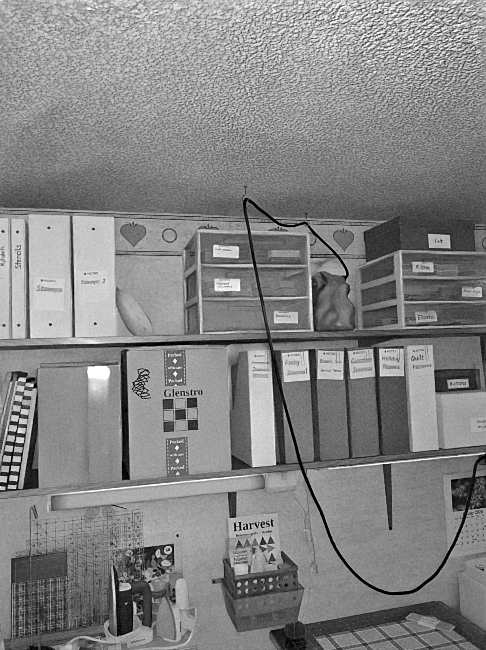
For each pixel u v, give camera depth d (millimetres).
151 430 1413
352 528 1887
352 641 1674
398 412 1650
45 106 1032
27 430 1367
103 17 776
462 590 1912
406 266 1719
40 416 1366
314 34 836
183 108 1062
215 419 1460
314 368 1600
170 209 1751
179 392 1440
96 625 1560
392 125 1178
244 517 1766
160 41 839
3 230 1388
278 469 1530
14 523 1602
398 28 829
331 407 1592
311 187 1583
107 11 763
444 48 889
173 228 1795
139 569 1635
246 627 1605
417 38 858
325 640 1687
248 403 1540
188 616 1577
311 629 1764
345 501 1888
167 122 1121
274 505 1819
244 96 1023
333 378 1599
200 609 1728
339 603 1854
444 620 1789
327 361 1597
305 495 1850
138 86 972
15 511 1606
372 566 1897
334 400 1596
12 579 1540
